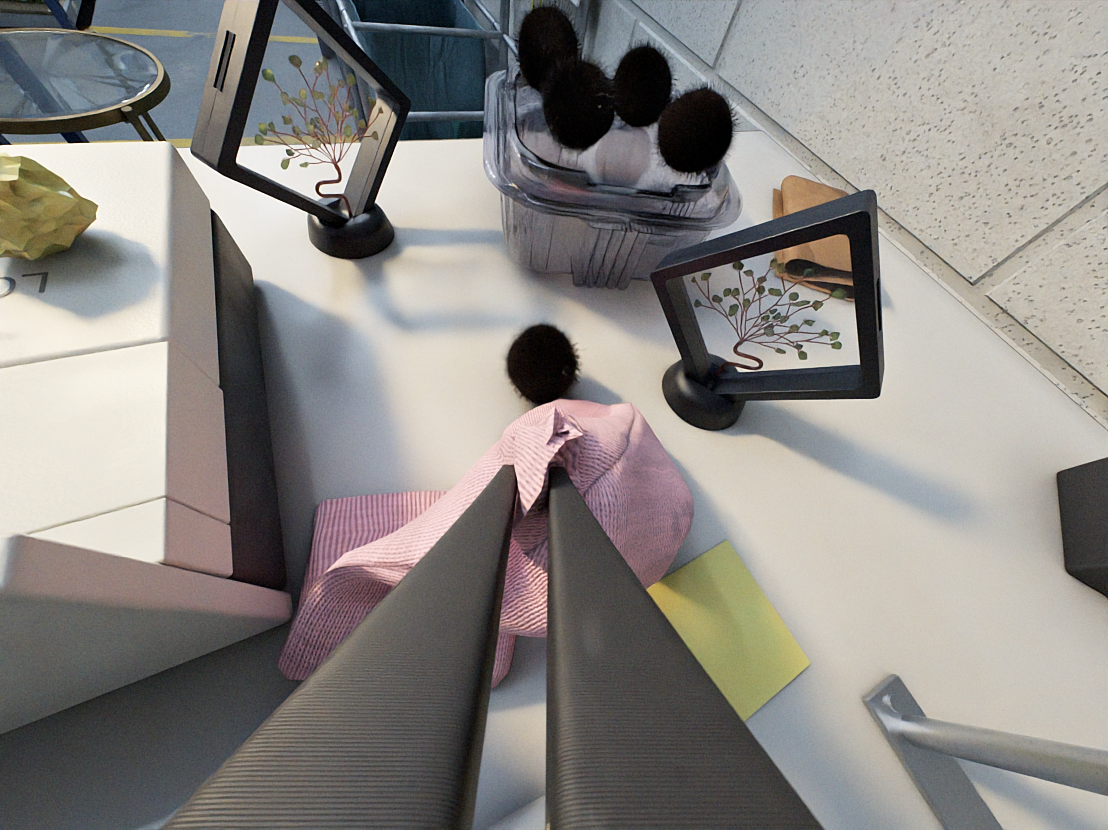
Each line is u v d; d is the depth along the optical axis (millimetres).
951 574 214
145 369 118
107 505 99
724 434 236
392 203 292
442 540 68
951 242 366
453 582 59
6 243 115
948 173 355
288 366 210
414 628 51
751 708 165
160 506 100
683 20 557
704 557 194
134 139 1608
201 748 132
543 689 157
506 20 977
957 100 337
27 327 118
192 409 125
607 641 51
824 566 204
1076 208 298
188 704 137
